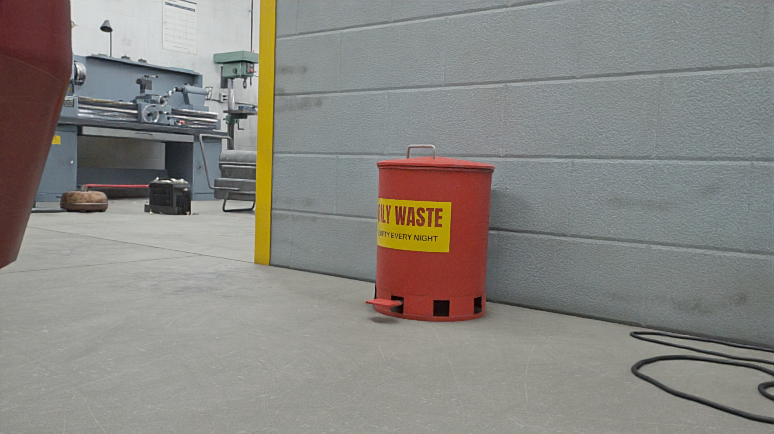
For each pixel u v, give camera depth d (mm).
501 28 1856
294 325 1523
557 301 1781
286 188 2385
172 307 1670
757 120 1490
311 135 2303
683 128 1581
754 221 1499
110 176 6549
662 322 1622
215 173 7012
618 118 1670
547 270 1795
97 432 886
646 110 1630
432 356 1307
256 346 1332
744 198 1510
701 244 1565
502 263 1876
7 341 1312
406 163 1606
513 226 1852
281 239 2408
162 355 1248
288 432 904
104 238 3130
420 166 1597
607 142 1688
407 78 2052
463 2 1926
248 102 8179
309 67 2298
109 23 6232
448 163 1591
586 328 1611
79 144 6566
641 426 981
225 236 3421
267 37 2411
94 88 6458
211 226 3963
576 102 1733
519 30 1823
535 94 1801
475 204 1635
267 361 1232
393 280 1655
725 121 1528
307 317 1610
